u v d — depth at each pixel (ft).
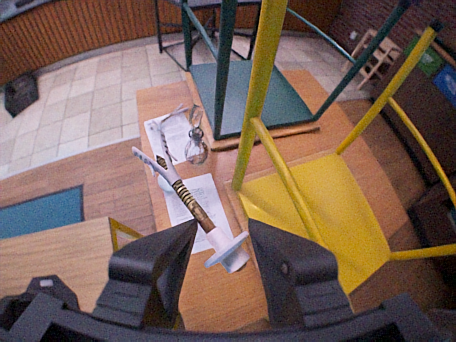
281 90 2.070
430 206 3.511
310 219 0.597
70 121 4.696
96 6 4.649
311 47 8.219
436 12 3.332
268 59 0.557
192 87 2.033
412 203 4.472
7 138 4.191
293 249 0.248
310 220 0.596
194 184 1.553
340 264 1.218
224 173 1.627
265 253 0.362
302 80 2.425
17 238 1.253
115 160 4.260
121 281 0.203
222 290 1.192
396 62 4.750
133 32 6.127
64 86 5.419
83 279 1.232
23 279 1.092
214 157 1.691
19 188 3.555
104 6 4.782
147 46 6.800
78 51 5.749
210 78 2.043
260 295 1.190
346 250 1.272
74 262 1.283
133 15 5.533
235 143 1.726
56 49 5.196
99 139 4.494
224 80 1.058
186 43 1.879
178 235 0.319
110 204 3.755
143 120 1.820
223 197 1.525
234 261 0.386
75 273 1.241
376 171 1.815
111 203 3.769
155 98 1.980
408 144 5.388
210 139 1.715
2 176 3.602
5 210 3.193
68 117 4.761
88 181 3.931
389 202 1.640
